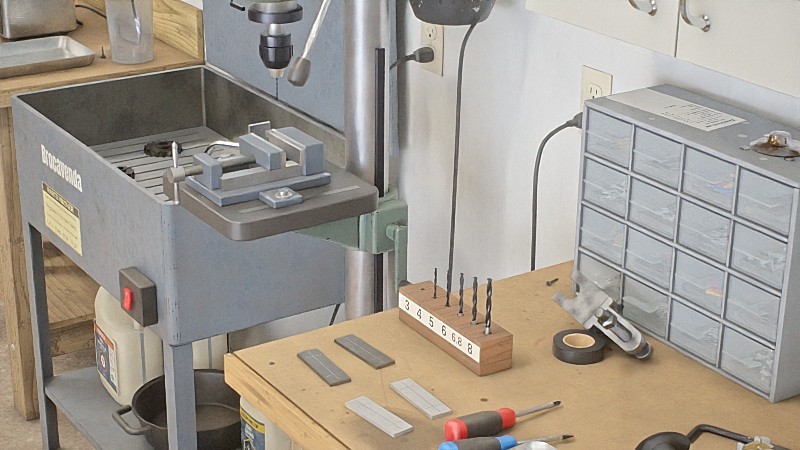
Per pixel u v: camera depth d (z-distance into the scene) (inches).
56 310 142.69
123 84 129.26
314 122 118.07
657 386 75.21
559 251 98.02
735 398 74.11
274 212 86.45
